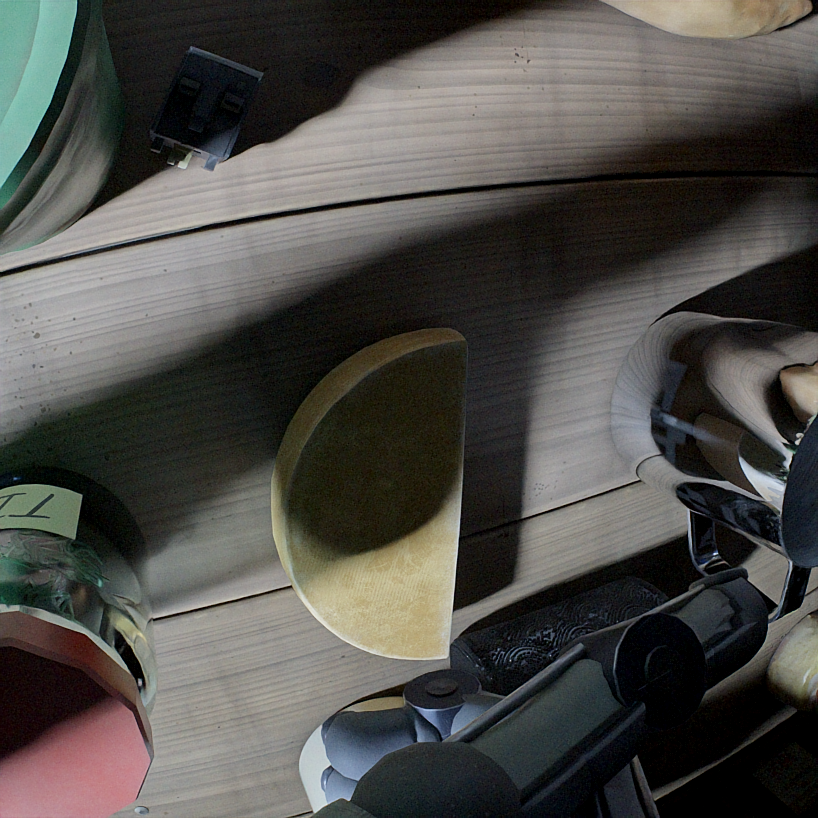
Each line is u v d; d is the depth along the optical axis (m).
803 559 0.244
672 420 0.267
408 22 0.234
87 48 0.087
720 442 0.244
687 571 0.372
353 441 0.244
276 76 0.224
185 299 0.236
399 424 0.248
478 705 0.112
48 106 0.082
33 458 0.229
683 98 0.286
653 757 0.423
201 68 0.189
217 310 0.241
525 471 0.308
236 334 0.246
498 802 0.066
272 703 0.296
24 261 0.210
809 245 0.341
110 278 0.224
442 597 0.274
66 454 0.234
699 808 1.715
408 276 0.263
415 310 0.268
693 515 0.311
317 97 0.232
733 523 0.251
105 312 0.226
